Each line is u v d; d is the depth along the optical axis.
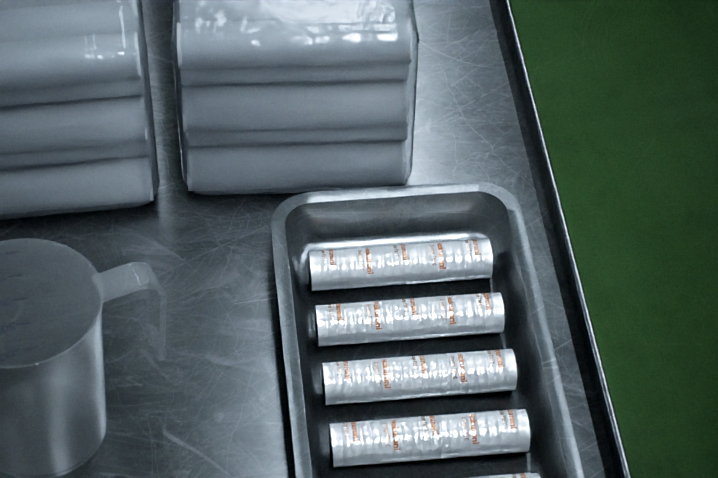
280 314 1.063
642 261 2.303
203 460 1.033
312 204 1.128
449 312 1.077
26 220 1.161
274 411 1.058
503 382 1.050
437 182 1.189
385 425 1.017
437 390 1.049
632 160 2.429
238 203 1.174
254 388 1.070
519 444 1.021
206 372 1.077
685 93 2.522
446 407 1.060
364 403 1.061
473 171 1.196
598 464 1.035
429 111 1.236
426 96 1.246
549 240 1.154
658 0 2.660
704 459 2.092
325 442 1.041
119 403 1.061
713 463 2.088
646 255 2.311
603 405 1.049
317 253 1.107
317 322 1.071
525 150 1.211
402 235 1.148
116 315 1.107
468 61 1.272
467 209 1.143
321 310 1.075
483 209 1.141
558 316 1.111
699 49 2.586
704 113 2.494
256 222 1.162
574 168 2.417
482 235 1.149
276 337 1.097
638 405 2.145
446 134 1.220
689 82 2.538
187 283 1.126
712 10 2.646
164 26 1.294
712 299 2.261
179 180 1.188
